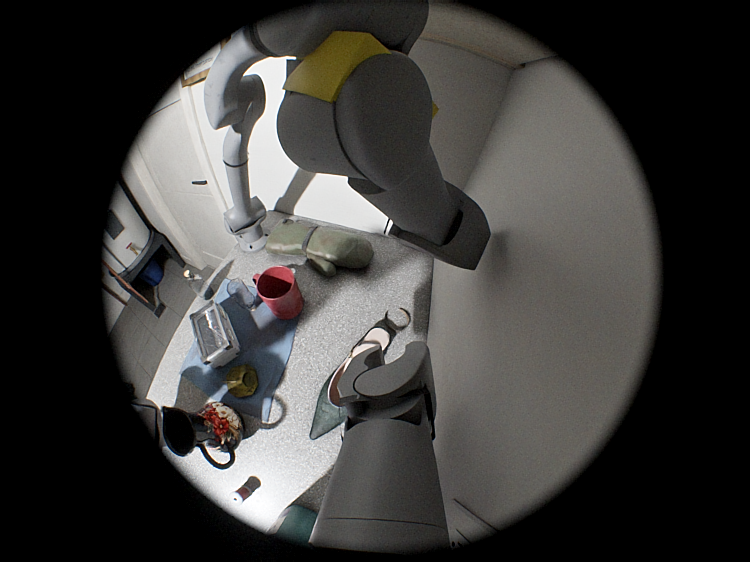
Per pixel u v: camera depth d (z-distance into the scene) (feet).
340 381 0.463
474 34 0.362
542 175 0.466
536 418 0.285
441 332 1.124
